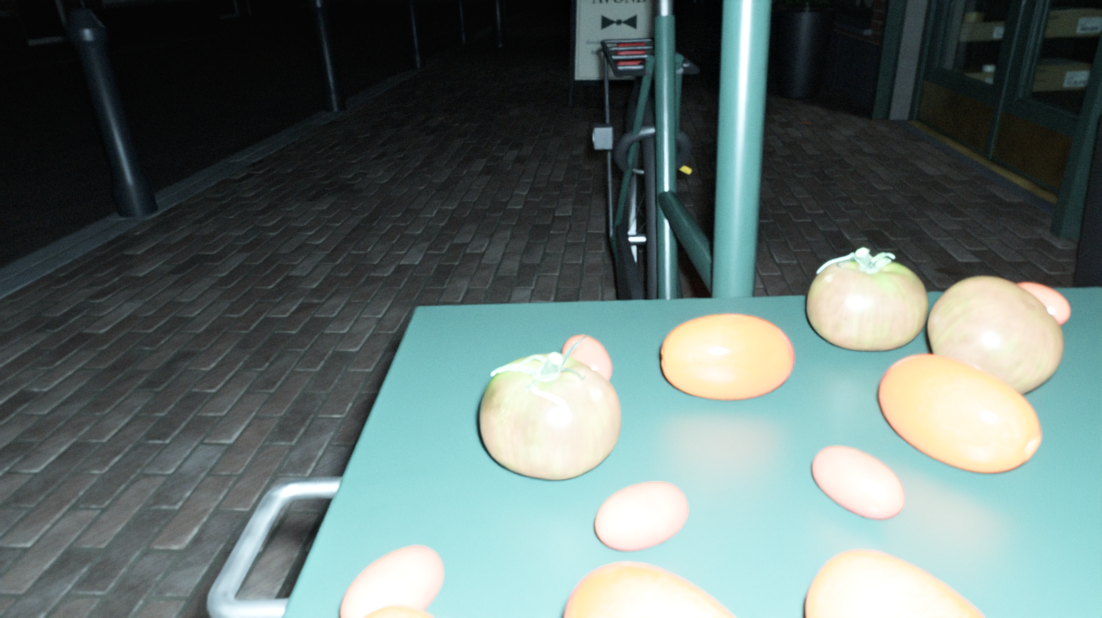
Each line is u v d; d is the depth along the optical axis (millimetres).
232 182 3610
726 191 688
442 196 3269
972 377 354
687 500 354
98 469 1534
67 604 1211
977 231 2619
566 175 3524
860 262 468
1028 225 2656
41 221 3118
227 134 4688
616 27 4893
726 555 321
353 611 275
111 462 1554
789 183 3263
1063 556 315
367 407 1712
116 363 1956
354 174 3675
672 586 243
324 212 3113
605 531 313
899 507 324
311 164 3895
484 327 529
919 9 4131
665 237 1219
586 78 5021
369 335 2052
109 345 2054
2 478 1524
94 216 3160
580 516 346
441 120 4905
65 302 2336
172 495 1448
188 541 1332
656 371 464
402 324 2108
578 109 5093
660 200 1189
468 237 2764
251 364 1920
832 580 256
